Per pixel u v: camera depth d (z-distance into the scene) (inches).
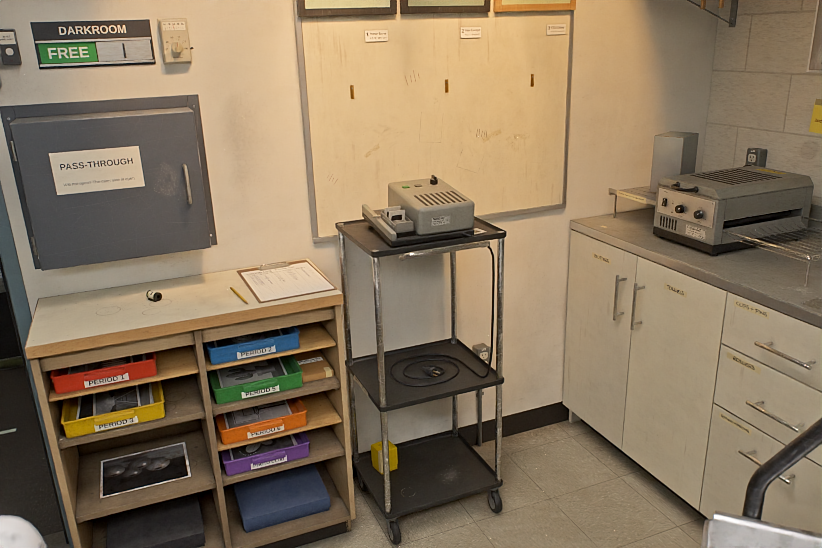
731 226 93.27
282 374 85.13
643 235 96.17
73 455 82.37
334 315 80.71
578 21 96.34
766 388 76.10
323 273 85.39
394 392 88.25
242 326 76.98
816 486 72.09
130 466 84.61
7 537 23.42
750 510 47.31
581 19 96.43
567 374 112.97
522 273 105.44
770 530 46.35
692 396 86.98
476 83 92.68
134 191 75.27
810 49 85.06
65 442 73.00
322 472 98.33
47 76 74.15
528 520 94.21
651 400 94.44
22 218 77.28
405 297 98.92
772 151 100.03
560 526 92.86
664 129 107.58
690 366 86.48
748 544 47.25
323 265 92.68
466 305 103.29
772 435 76.34
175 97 79.35
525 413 113.83
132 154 74.07
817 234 93.86
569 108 99.32
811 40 84.76
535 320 109.08
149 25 76.29
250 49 81.11
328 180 88.87
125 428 75.08
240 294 79.28
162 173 75.81
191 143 76.03
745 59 101.84
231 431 80.56
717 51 106.29
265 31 81.15
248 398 80.45
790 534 45.89
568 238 106.78
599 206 107.22
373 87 87.49
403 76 88.55
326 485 95.45
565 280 108.99
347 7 82.95
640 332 94.36
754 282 77.40
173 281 84.38
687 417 88.41
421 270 98.60
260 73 82.34
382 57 86.79
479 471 98.12
